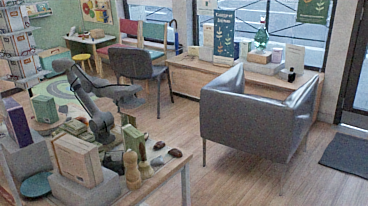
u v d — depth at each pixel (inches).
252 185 92.88
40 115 64.87
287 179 94.66
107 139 59.47
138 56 119.18
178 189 92.60
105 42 196.94
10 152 48.04
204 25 138.10
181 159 55.08
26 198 47.67
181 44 156.79
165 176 51.49
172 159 55.17
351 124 118.89
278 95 117.22
